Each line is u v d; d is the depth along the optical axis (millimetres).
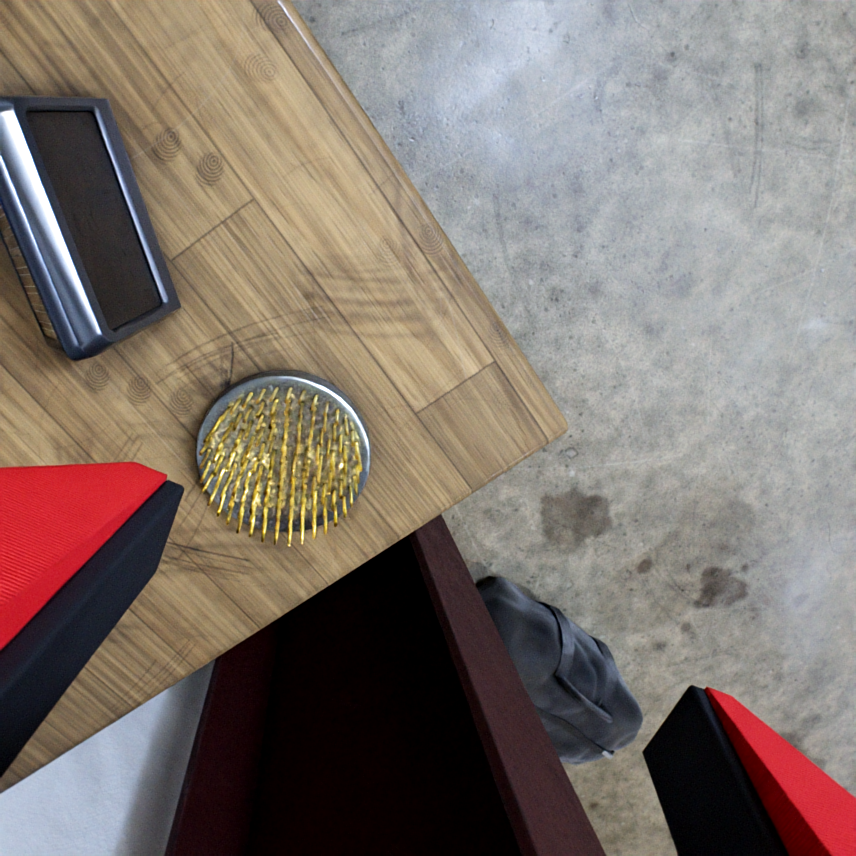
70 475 56
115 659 334
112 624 57
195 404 291
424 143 1111
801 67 1128
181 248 267
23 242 206
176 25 238
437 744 684
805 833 52
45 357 276
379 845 622
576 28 1070
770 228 1229
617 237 1204
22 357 275
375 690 812
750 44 1106
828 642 1628
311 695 879
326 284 279
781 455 1412
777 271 1261
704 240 1224
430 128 1103
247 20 240
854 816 57
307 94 252
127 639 330
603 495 1397
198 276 272
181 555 317
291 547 322
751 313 1287
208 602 328
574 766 1679
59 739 349
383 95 1077
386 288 282
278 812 736
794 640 1611
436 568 812
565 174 1154
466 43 1061
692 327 1284
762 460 1411
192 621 331
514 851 539
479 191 1149
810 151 1184
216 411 283
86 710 343
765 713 1693
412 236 276
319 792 725
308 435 292
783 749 64
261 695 921
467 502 1366
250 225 267
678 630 1554
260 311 280
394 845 612
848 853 50
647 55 1097
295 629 1043
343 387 296
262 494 299
